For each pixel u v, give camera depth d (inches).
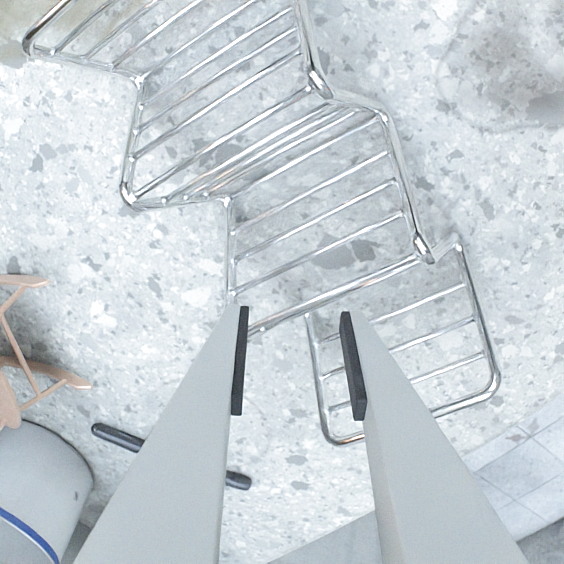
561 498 61.55
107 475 15.39
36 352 13.24
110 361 12.84
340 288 7.95
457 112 8.55
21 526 12.31
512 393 11.20
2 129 10.19
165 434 3.60
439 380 11.35
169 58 8.80
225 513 15.20
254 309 11.27
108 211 10.72
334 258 10.35
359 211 9.78
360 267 10.34
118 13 8.64
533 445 57.56
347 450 12.90
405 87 8.52
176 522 2.94
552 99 8.08
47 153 10.30
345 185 9.58
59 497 13.72
